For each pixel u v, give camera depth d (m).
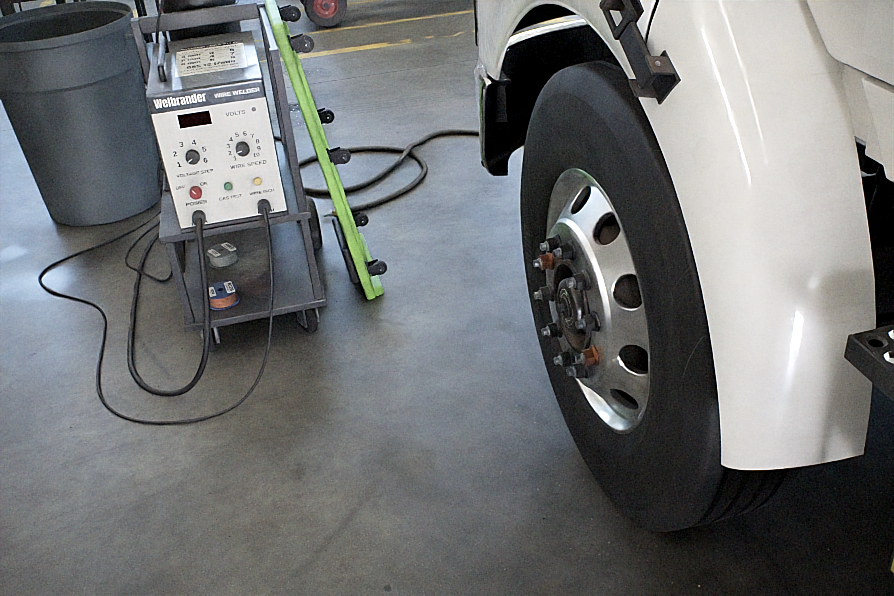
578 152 1.807
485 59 2.268
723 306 1.273
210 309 2.735
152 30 2.766
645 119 1.562
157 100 2.304
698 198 1.281
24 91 3.319
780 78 1.209
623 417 1.995
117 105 3.488
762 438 1.299
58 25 3.730
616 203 1.656
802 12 1.217
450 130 4.252
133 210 3.713
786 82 1.207
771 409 1.277
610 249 1.764
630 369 1.795
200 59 2.544
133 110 3.565
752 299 1.243
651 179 1.519
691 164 1.285
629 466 1.863
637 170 1.551
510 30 2.005
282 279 2.862
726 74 1.237
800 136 1.203
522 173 2.243
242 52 2.574
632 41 1.329
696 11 1.269
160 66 2.363
